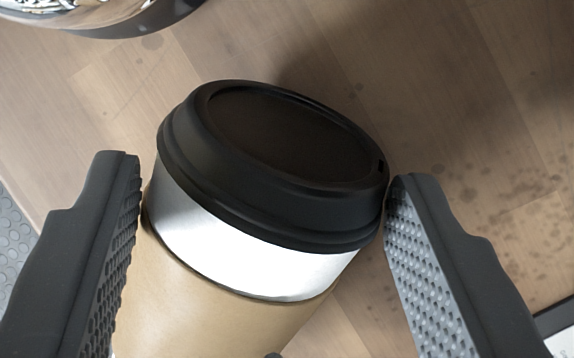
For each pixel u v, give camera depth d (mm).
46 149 231
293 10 199
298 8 198
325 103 208
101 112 222
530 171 204
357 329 236
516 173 205
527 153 203
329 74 204
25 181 237
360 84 204
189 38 207
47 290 116
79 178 233
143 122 221
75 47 215
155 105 218
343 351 240
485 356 115
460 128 203
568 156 201
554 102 195
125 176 156
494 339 118
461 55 195
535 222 210
